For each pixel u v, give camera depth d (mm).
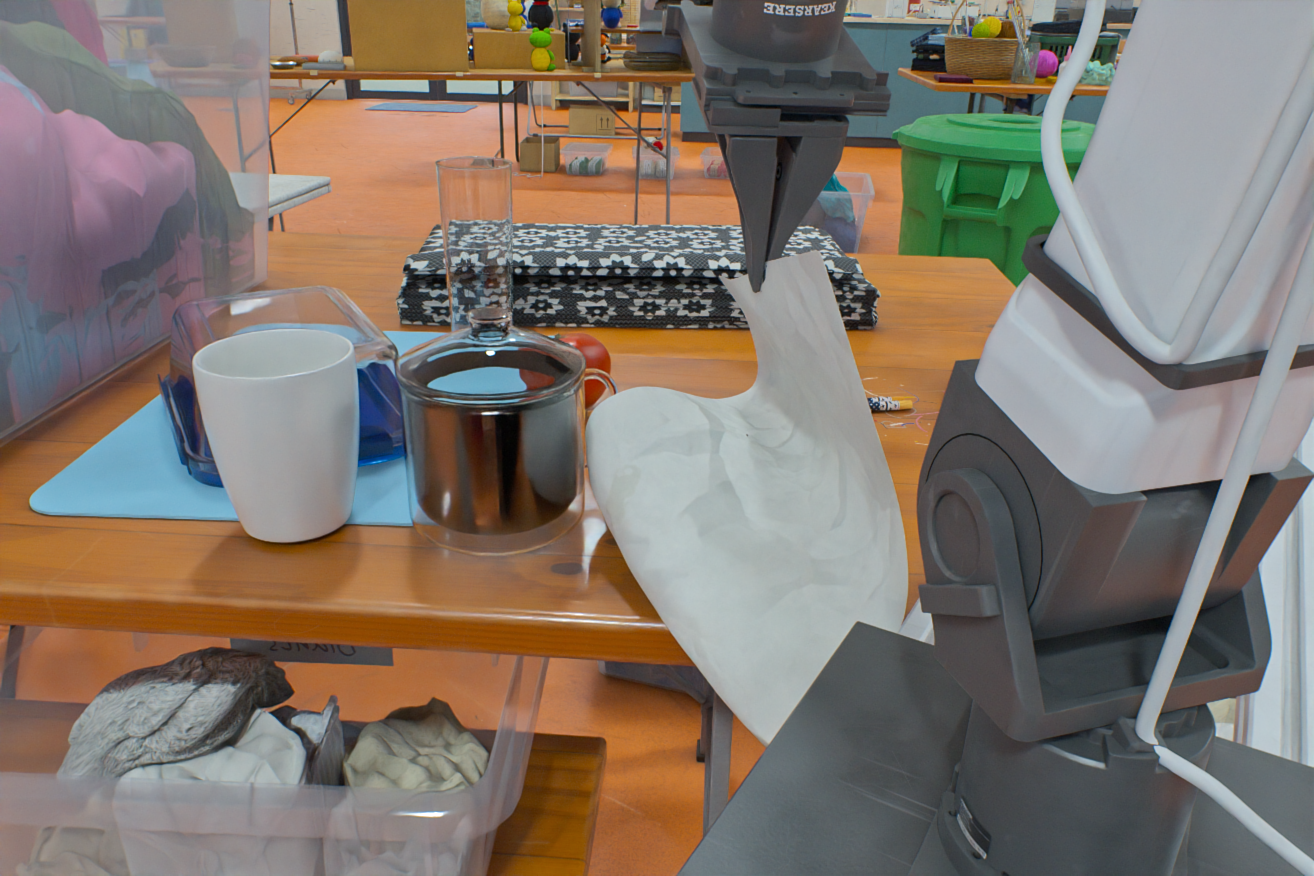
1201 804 337
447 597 507
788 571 478
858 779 345
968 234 2566
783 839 319
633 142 7513
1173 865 283
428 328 903
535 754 820
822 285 412
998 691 257
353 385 536
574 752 823
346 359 526
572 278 932
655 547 490
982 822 288
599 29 3629
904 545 420
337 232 4584
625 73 3705
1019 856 279
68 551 539
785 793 338
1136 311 219
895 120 7430
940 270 1138
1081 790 261
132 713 639
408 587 515
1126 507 231
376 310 950
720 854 313
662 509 500
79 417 703
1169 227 210
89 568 524
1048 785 266
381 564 534
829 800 335
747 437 548
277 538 543
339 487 546
